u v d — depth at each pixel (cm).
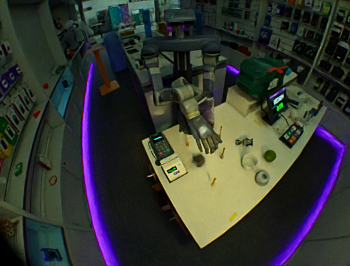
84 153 152.3
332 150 159.3
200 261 78.5
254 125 93.5
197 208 54.4
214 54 83.6
